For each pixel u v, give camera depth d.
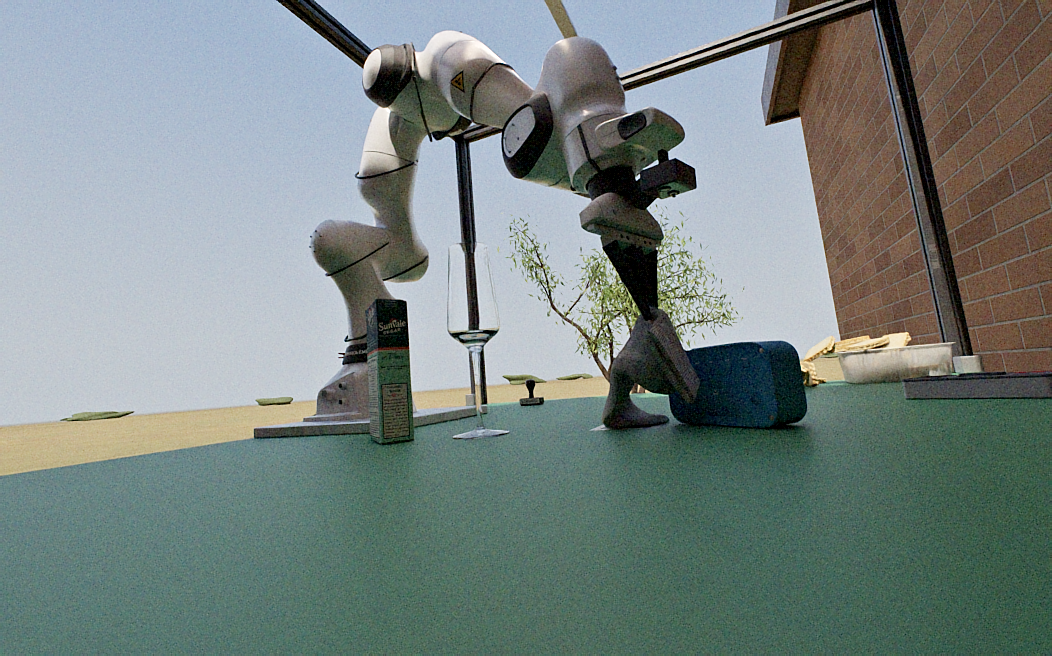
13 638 0.126
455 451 0.429
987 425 0.331
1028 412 0.375
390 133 0.886
